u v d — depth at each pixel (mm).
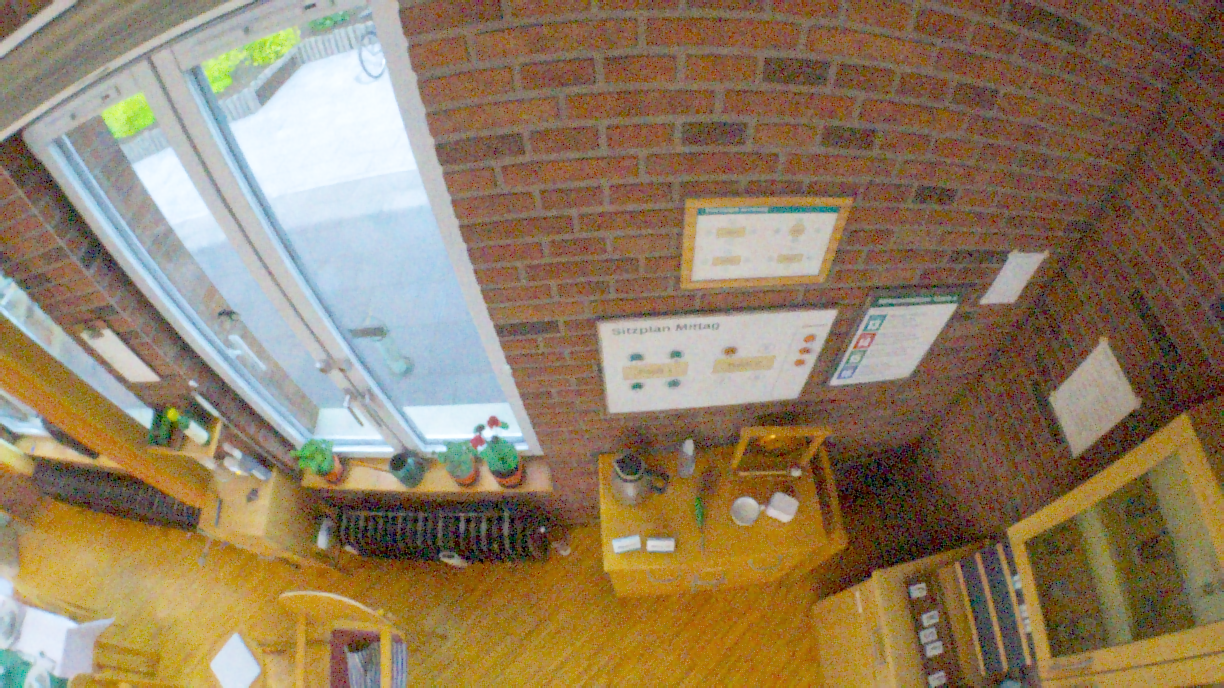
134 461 1357
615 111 765
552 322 1186
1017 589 1170
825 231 993
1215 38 459
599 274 1070
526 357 1292
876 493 2436
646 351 1284
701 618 2177
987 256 1079
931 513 1889
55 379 943
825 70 709
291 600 1451
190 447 1376
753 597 2227
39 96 419
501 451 1777
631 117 780
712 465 1761
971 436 1633
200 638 1888
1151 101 654
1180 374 707
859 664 1542
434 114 731
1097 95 674
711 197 911
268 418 1675
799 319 1221
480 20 614
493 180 853
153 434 1331
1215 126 527
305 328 1260
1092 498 767
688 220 949
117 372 1207
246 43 616
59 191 703
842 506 2482
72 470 2148
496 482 1919
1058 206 935
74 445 1668
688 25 649
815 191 917
